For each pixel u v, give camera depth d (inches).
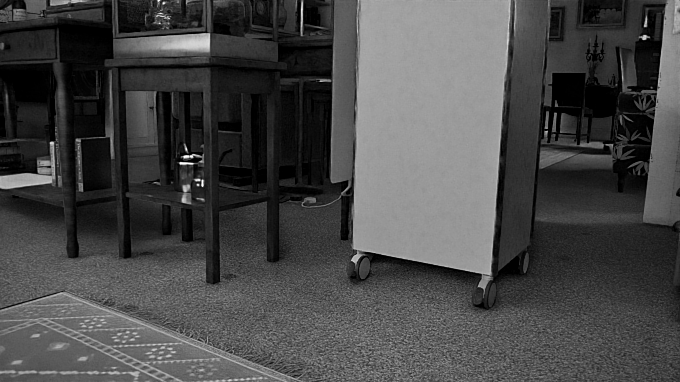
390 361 44.54
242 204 64.43
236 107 123.17
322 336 48.87
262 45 63.66
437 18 55.05
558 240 84.43
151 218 91.85
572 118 320.94
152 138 179.25
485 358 45.40
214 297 57.39
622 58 234.30
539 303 58.00
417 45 56.54
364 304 56.66
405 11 56.75
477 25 53.03
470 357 45.53
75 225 68.91
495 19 52.06
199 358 43.64
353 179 62.39
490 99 53.30
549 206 111.40
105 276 62.70
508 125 53.38
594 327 52.02
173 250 73.83
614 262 73.42
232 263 69.00
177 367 42.06
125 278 62.27
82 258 69.07
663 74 91.94
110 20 70.83
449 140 56.03
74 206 68.42
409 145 58.44
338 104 65.06
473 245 56.09
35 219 88.71
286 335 48.86
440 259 58.21
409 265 70.15
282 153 129.28
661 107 92.73
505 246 58.21
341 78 65.00
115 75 65.78
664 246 82.22
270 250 69.50
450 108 55.55
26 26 65.47
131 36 63.65
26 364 41.49
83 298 55.49
